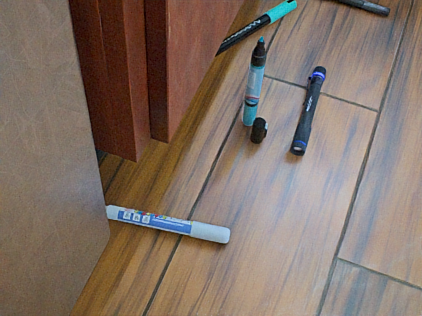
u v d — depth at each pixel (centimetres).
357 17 83.8
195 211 66.8
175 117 57.7
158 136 58.3
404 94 76.8
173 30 48.0
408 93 76.9
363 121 74.3
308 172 70.1
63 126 40.4
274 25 82.4
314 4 84.8
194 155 70.7
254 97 68.5
